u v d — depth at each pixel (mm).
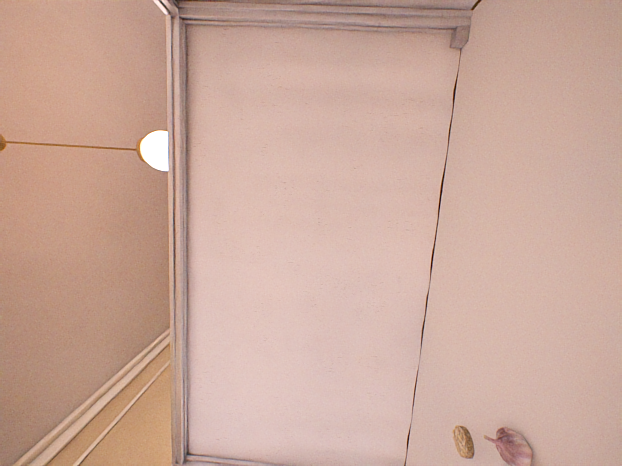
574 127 395
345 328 907
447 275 747
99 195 1981
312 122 815
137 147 1221
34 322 1582
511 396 481
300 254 880
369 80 793
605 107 353
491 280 558
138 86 2306
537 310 438
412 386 923
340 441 970
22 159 1459
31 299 1556
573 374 371
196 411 980
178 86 777
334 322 905
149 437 1809
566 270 392
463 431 598
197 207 876
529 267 461
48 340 1674
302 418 959
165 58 2654
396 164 819
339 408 944
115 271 2191
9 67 1371
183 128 818
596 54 370
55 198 1655
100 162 1969
